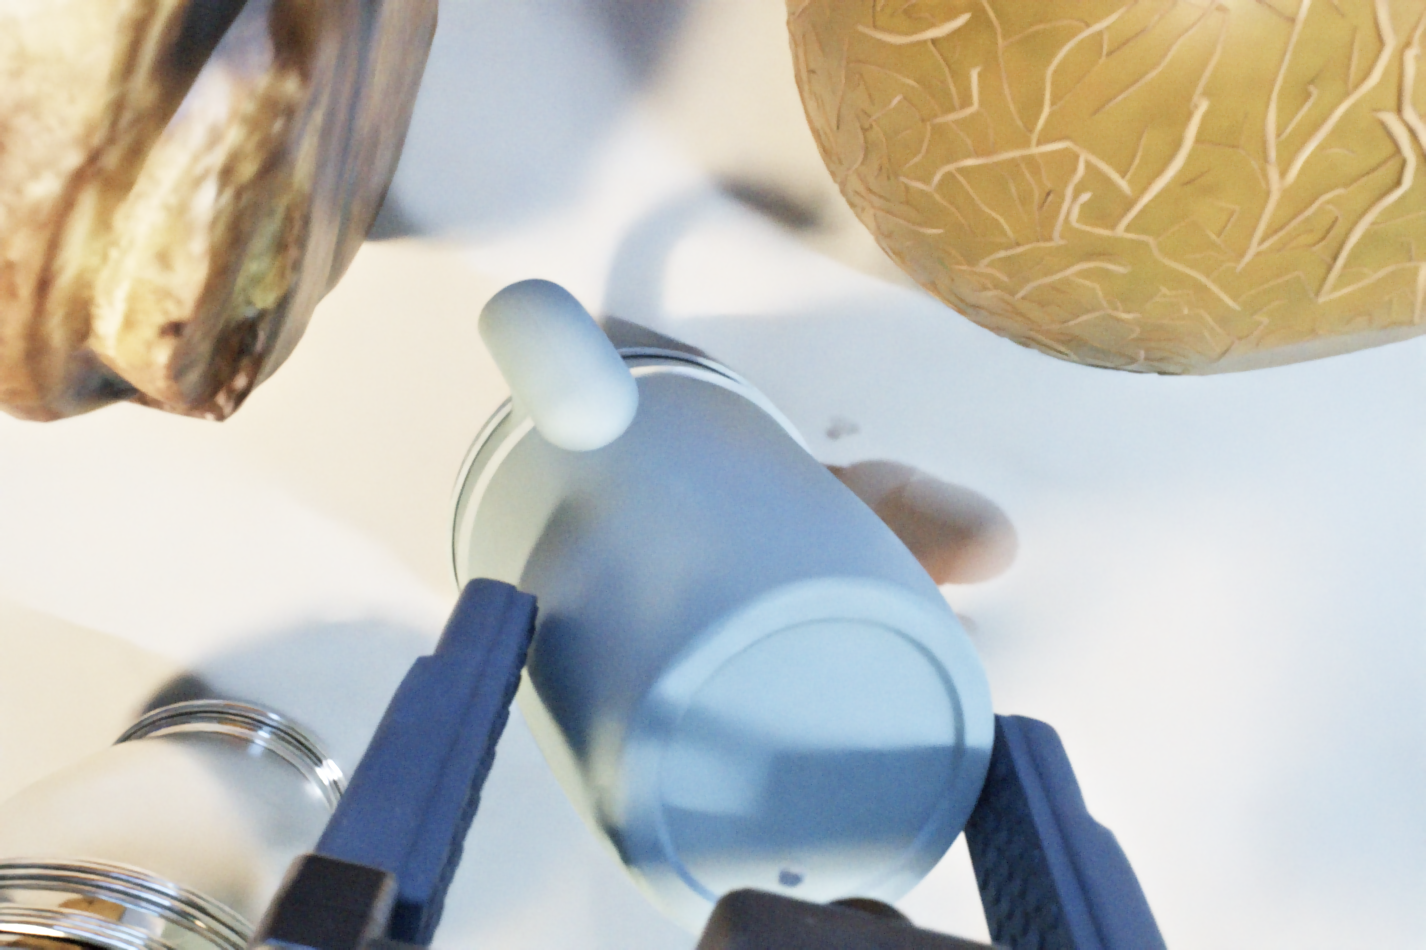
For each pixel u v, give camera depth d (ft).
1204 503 0.836
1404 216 0.424
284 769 0.789
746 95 0.713
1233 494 0.834
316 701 0.853
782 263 0.753
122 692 0.841
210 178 0.344
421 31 0.634
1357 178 0.412
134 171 0.331
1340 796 0.942
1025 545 0.840
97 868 0.595
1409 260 0.445
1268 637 0.881
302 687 0.848
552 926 0.944
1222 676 0.892
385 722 0.378
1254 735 0.914
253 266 0.405
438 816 0.348
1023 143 0.459
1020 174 0.471
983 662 0.874
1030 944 0.403
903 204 0.552
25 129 0.303
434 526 0.807
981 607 0.857
